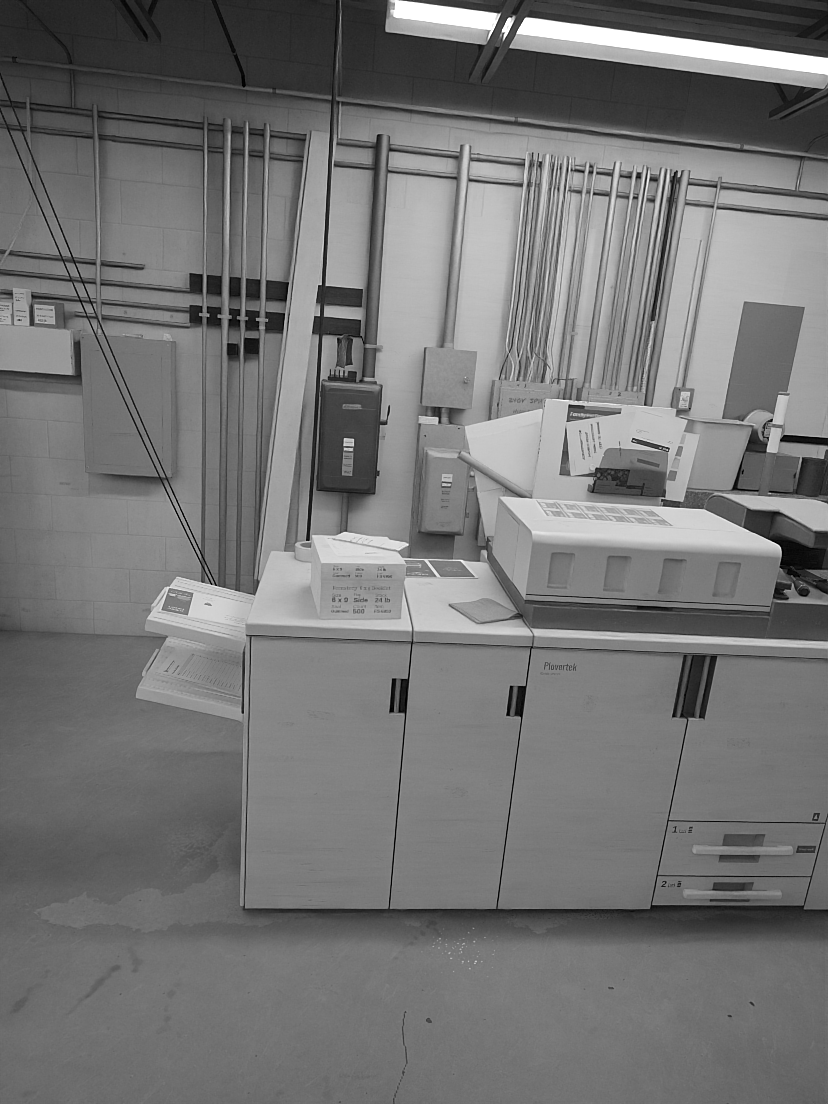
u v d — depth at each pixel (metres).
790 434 4.397
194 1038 1.945
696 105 3.882
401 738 2.229
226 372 3.963
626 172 3.913
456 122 3.802
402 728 2.220
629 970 2.280
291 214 3.849
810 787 2.412
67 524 4.179
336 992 2.117
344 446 4.020
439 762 2.263
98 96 3.629
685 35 2.905
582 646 2.182
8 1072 1.818
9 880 2.429
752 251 4.090
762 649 2.239
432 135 3.808
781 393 2.892
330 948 2.268
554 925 2.435
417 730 2.227
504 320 4.071
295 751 2.209
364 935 2.328
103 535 4.214
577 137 3.872
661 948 2.377
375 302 3.894
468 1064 1.938
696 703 2.301
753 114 3.919
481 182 3.890
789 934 2.483
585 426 2.953
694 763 2.347
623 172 3.911
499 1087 1.884
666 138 3.859
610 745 2.301
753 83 3.878
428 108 3.720
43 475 4.094
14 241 3.768
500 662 2.190
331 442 4.008
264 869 2.310
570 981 2.222
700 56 3.076
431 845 2.342
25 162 3.678
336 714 2.188
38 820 2.727
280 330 4.000
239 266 3.895
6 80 3.577
